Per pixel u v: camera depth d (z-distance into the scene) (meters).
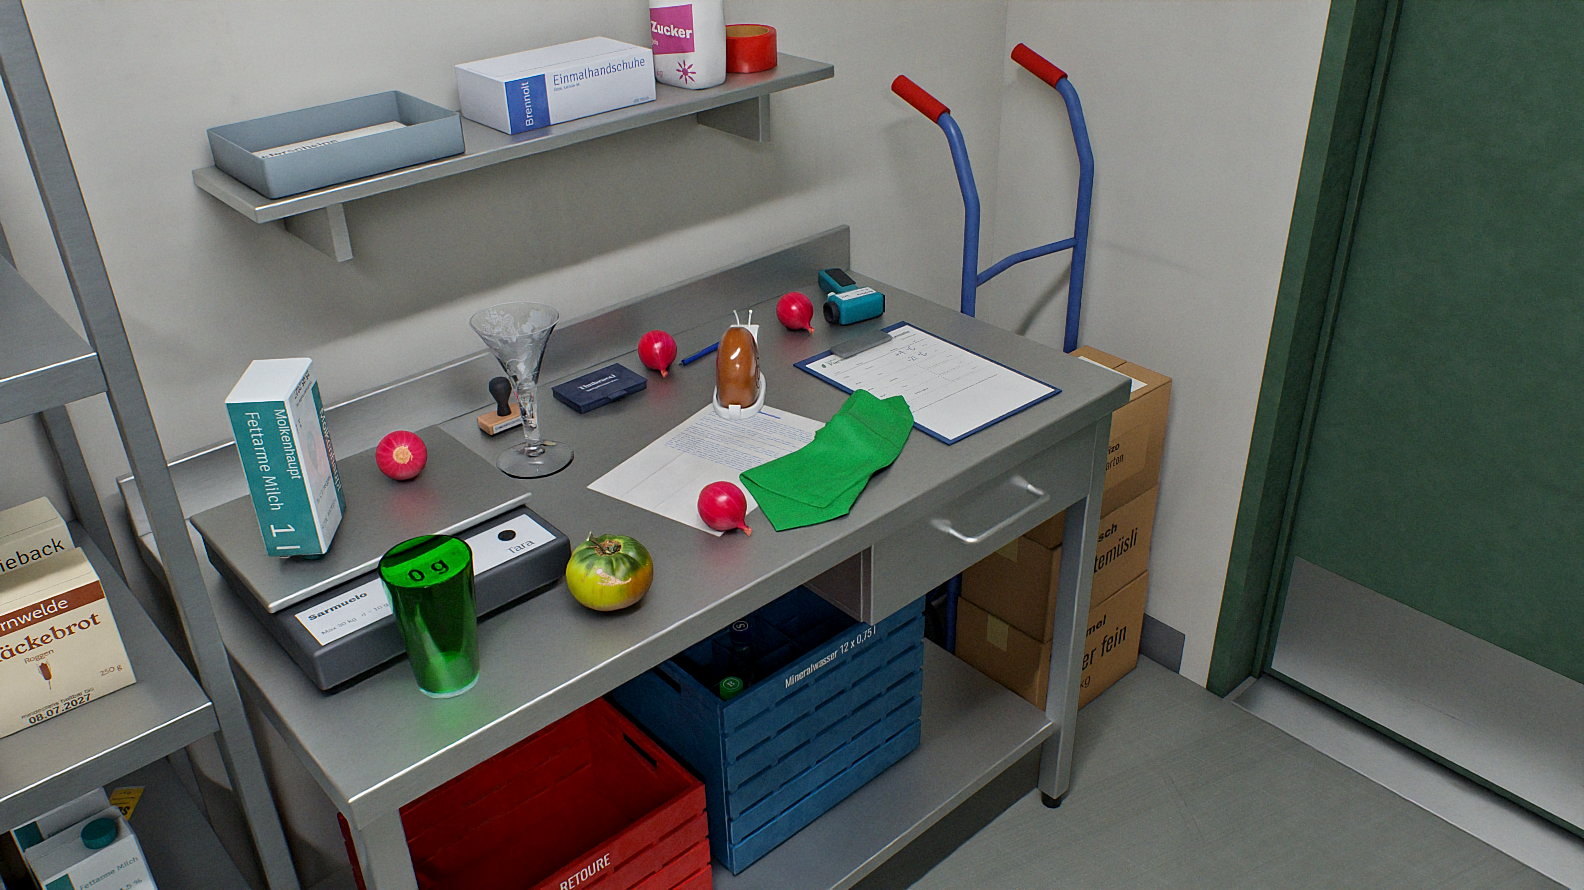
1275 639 2.467
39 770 1.129
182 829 1.555
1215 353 2.205
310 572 1.317
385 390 1.676
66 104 1.339
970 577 2.332
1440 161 1.918
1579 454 1.914
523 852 1.911
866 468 1.593
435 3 1.568
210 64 1.420
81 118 1.353
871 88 2.126
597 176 1.822
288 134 1.488
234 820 1.804
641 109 1.616
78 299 1.000
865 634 1.862
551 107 1.553
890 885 2.096
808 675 1.804
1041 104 2.300
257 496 1.281
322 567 1.324
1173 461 2.358
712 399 1.794
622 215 1.876
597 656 1.307
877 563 1.577
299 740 1.213
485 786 1.858
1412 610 2.218
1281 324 2.084
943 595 2.600
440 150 1.448
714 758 1.776
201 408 1.556
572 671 1.288
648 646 1.332
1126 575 2.377
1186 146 2.106
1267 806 2.223
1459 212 1.923
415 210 1.651
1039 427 1.699
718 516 1.471
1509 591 2.073
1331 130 1.907
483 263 1.748
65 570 1.180
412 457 1.444
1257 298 2.105
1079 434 1.795
